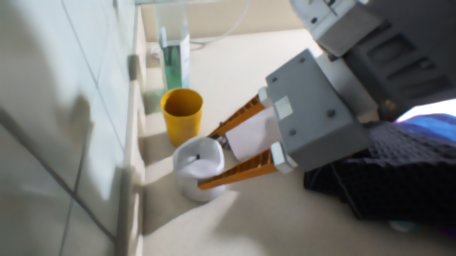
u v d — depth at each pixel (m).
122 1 0.405
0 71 0.102
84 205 0.175
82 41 0.198
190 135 0.392
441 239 0.331
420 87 0.185
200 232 0.336
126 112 0.350
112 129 0.265
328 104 0.209
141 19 0.577
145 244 0.330
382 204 0.313
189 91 0.393
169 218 0.350
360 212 0.326
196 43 0.632
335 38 0.164
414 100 0.192
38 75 0.128
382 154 0.328
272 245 0.323
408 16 0.175
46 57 0.138
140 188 0.345
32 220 0.113
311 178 0.357
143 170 0.388
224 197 0.366
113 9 0.329
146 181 0.388
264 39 0.630
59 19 0.160
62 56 0.159
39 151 0.123
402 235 0.331
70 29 0.176
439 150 0.335
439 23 0.169
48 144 0.132
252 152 0.394
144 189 0.380
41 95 0.129
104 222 0.213
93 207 0.189
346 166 0.325
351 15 0.155
